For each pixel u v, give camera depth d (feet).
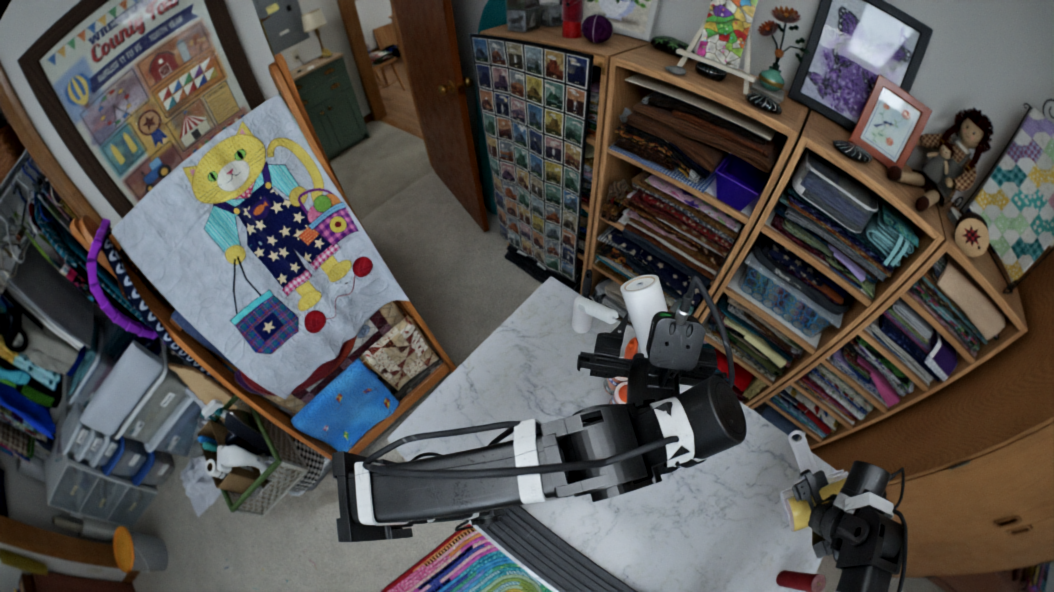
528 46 2.984
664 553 1.942
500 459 0.839
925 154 1.805
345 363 3.712
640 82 2.740
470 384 2.676
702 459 0.862
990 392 1.292
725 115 2.447
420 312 5.941
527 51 3.042
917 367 2.170
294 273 2.711
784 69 2.423
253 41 2.050
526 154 4.254
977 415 1.357
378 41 15.209
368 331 3.751
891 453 2.353
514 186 4.926
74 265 1.500
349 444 3.929
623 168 4.058
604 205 4.090
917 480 1.816
